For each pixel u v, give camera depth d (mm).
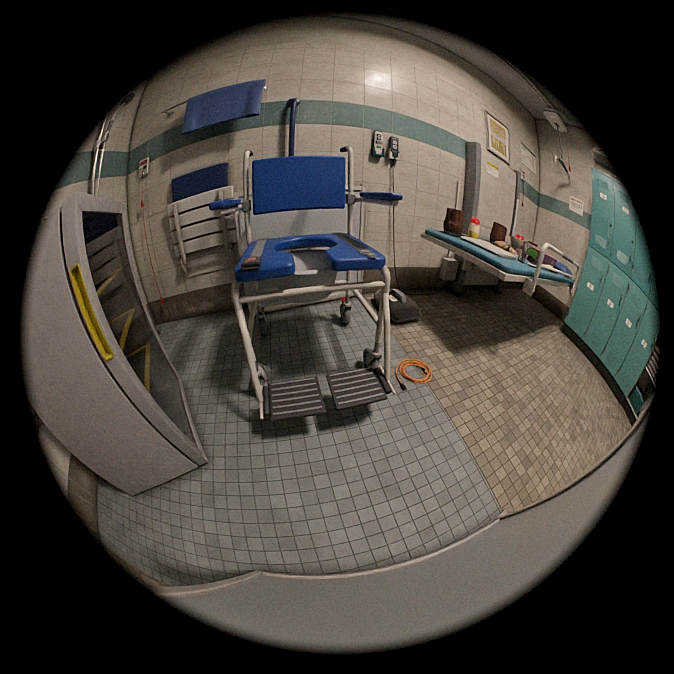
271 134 762
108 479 205
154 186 672
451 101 666
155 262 970
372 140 904
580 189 585
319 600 117
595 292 743
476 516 379
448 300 1566
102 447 207
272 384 678
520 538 112
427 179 1131
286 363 974
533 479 408
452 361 1000
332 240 778
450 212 997
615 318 513
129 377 271
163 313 1191
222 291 1270
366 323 1254
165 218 841
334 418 749
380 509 467
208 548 274
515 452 540
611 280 502
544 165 923
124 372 259
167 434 384
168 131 459
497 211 1252
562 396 697
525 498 358
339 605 98
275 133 765
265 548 334
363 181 1084
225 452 589
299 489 520
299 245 837
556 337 1195
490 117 706
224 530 352
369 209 1209
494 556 110
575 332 1060
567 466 360
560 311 1475
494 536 204
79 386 156
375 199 641
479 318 1364
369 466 593
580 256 997
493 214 1265
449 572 136
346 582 210
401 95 669
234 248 1128
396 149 942
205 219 928
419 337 1161
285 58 337
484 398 792
